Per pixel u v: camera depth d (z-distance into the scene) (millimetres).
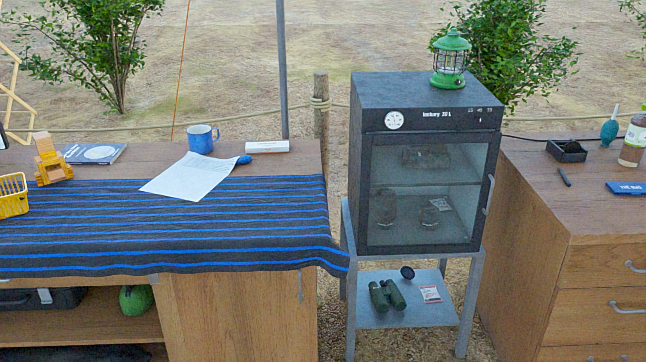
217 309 1451
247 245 1296
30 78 5062
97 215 1411
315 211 1427
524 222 1663
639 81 4965
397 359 1921
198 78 5046
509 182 1778
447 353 1946
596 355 1604
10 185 1562
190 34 6775
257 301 1443
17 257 1277
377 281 2078
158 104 4387
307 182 1579
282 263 1324
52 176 1508
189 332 1492
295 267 1336
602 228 1336
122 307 1595
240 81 4957
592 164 1667
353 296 1737
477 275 1716
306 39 6509
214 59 5668
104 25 3792
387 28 7091
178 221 1383
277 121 4038
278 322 1489
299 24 7333
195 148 1738
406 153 1664
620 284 1451
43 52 5966
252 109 4276
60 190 1534
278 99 4496
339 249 1315
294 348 1548
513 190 1745
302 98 4518
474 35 3085
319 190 1528
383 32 6867
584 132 1902
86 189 1539
